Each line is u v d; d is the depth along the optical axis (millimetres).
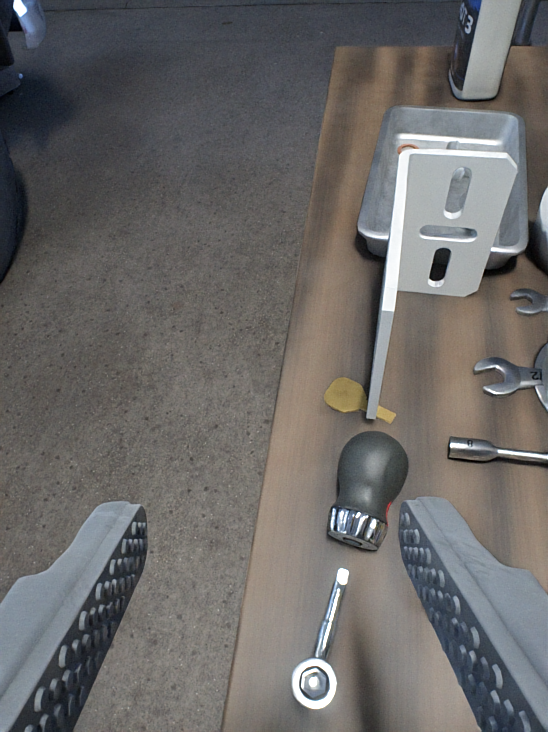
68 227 1905
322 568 304
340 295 425
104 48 2739
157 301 1659
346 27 2670
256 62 2523
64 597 89
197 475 1307
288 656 280
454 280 404
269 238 1790
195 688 1042
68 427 1415
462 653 87
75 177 2083
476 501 320
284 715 265
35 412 1451
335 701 266
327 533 316
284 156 2059
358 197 495
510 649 75
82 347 1573
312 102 2275
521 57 624
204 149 2128
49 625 82
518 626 78
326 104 595
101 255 1804
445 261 430
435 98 585
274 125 2192
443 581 98
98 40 2801
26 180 2097
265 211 1874
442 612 99
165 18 2900
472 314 404
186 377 1481
